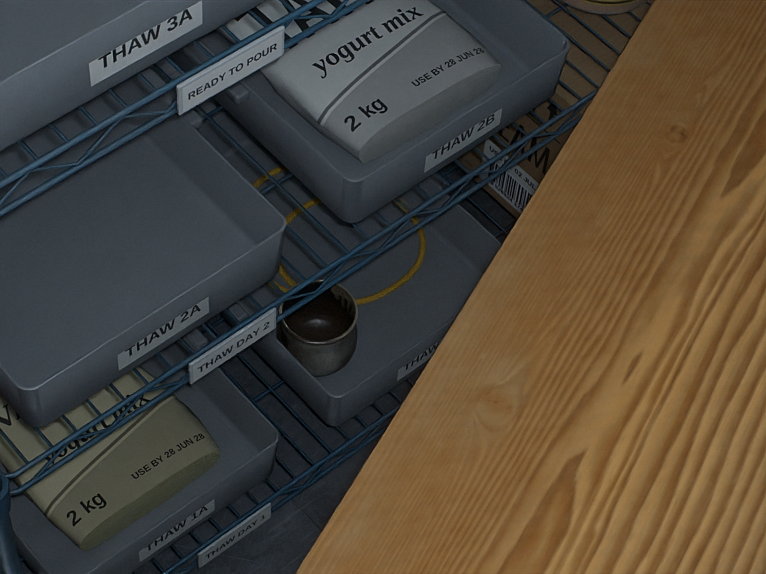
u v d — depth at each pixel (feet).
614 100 4.013
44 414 5.006
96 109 5.772
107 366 5.068
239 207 5.452
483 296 3.672
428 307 6.887
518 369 3.573
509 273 3.711
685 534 3.377
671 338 3.641
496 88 5.937
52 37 4.307
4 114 3.990
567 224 3.796
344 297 6.587
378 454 3.438
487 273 3.708
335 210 5.553
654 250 3.771
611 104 4.005
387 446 3.450
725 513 3.409
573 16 6.179
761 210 3.854
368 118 5.606
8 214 5.501
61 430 6.273
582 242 3.771
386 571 3.293
